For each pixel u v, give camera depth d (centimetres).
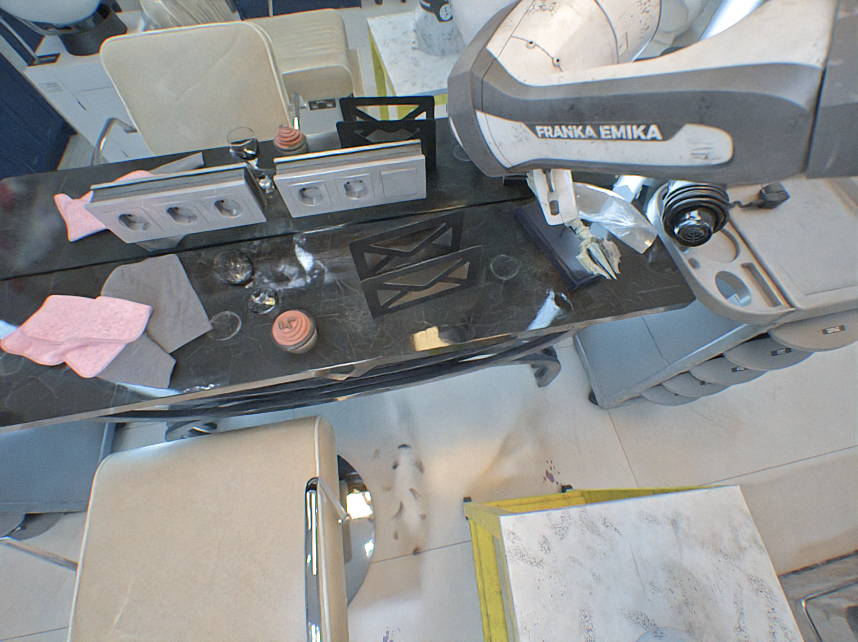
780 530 120.1
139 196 51.3
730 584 49.8
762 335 89.2
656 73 17.3
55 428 107.0
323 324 57.9
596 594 49.4
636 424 136.5
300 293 60.5
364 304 59.6
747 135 15.3
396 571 115.8
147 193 51.9
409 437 134.7
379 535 120.4
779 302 60.9
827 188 75.2
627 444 133.2
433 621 109.9
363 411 139.1
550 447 132.9
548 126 22.7
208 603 69.7
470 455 131.7
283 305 59.5
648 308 59.1
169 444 85.0
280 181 53.1
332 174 53.9
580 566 50.9
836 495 124.7
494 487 126.9
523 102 23.1
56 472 104.8
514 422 137.0
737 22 15.2
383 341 56.6
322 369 54.7
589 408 139.3
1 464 91.0
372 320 58.2
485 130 26.8
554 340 87.0
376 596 112.8
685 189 61.6
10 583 113.7
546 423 136.8
